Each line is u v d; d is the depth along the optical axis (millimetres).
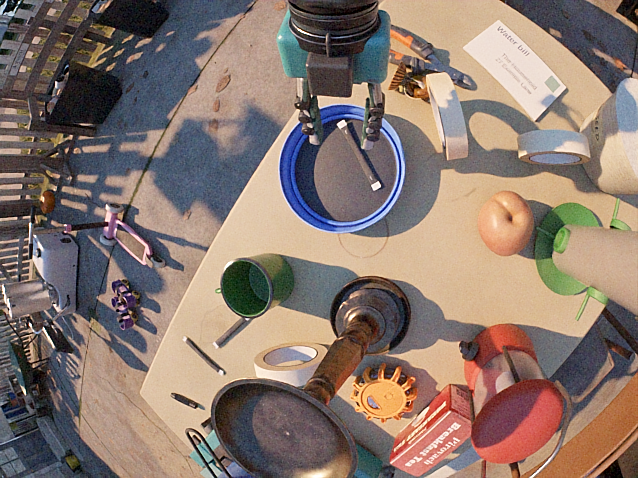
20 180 1840
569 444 366
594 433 320
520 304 380
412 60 384
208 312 567
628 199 290
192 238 1473
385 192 437
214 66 1366
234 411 199
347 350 304
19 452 2450
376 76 221
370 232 451
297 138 463
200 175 1429
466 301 410
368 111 294
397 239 439
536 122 348
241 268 490
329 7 157
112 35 1731
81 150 1869
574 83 308
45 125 1324
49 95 1295
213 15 1356
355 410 451
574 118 320
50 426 3354
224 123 1362
